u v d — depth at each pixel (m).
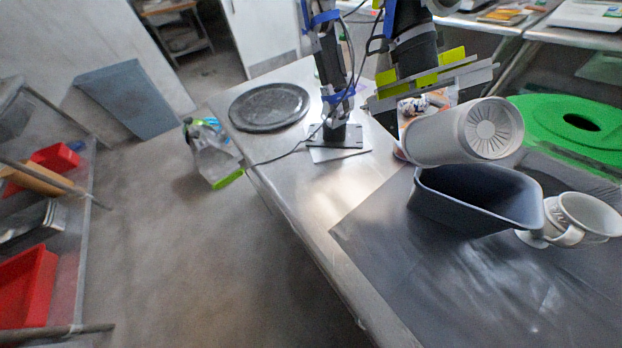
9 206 1.460
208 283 1.205
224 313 1.096
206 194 1.656
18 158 1.847
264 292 1.144
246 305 1.111
